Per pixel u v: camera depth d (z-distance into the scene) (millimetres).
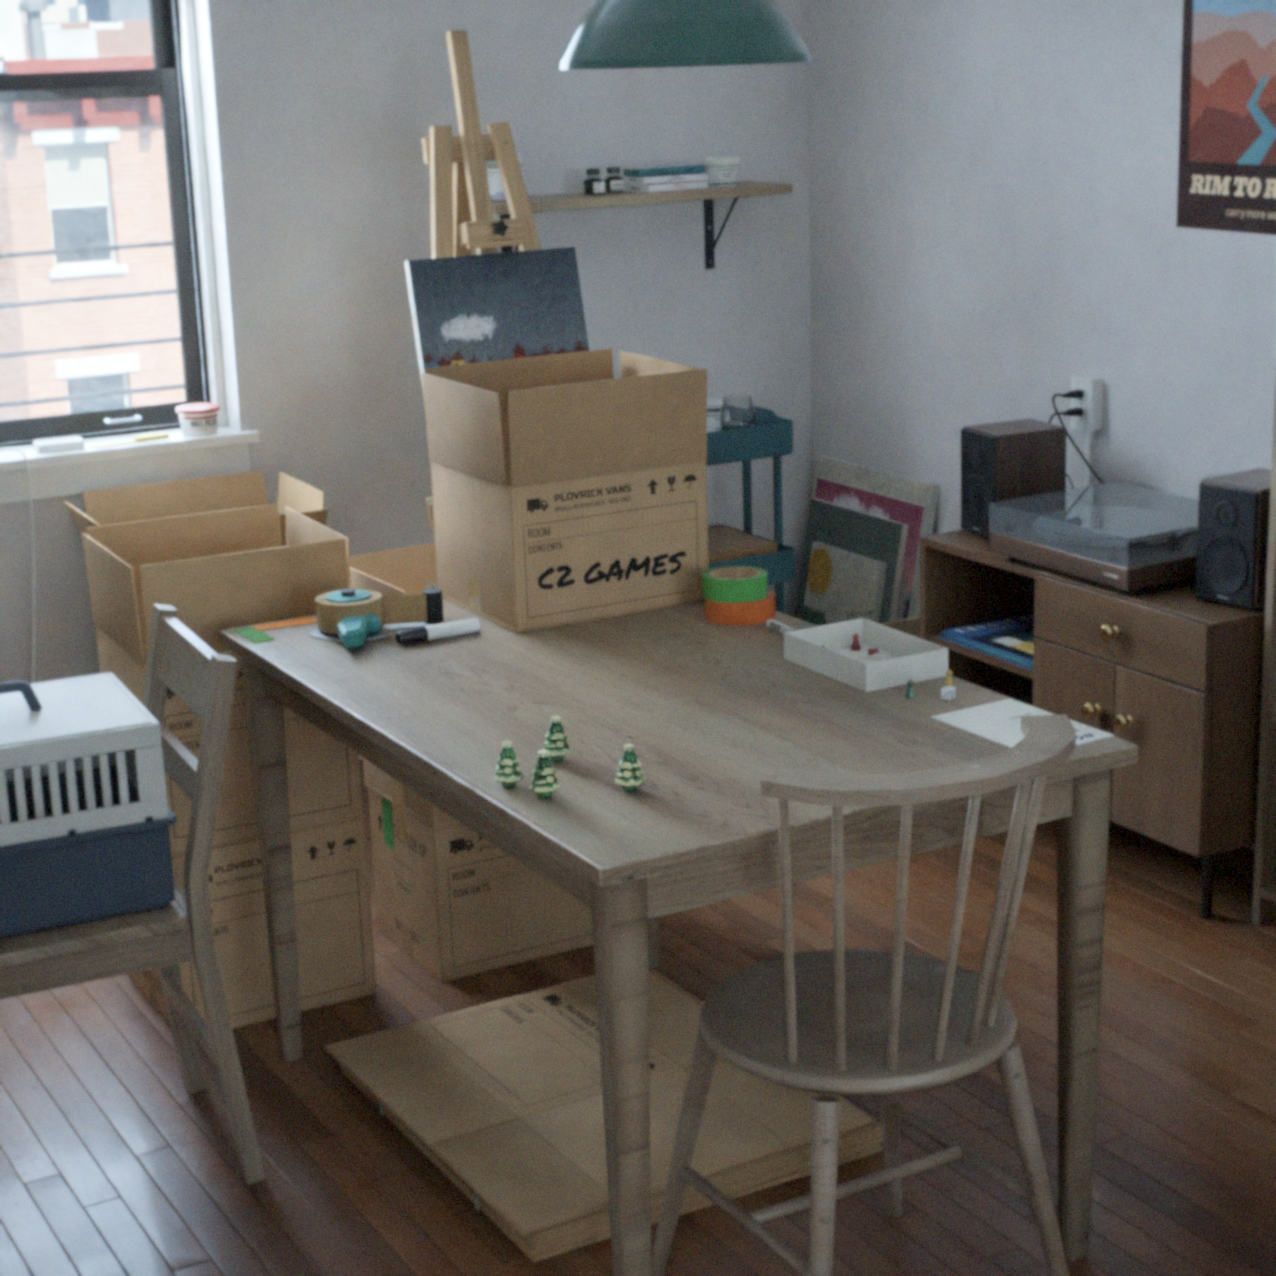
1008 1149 3438
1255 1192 3290
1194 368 4589
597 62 3052
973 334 5208
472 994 4056
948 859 4636
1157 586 4350
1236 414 4505
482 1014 3830
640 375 3840
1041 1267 3110
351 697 3255
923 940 4231
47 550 4935
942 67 5156
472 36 5170
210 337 5108
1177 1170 3359
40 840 3176
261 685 3633
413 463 5324
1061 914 3013
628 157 5433
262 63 4942
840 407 5732
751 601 3581
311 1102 3664
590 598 3627
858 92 5456
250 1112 3379
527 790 2830
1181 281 4583
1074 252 4856
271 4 4924
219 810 3846
